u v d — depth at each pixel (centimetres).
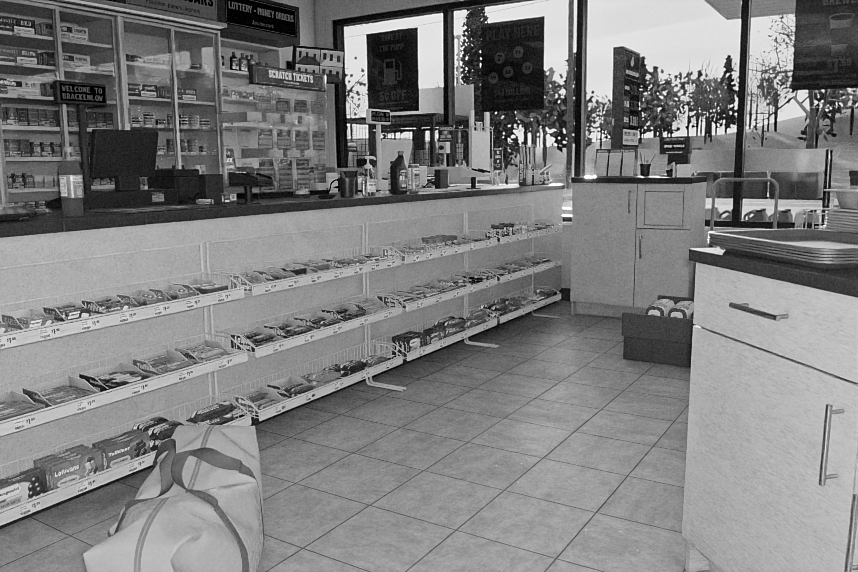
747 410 162.0
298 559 201.6
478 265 450.3
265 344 274.5
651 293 493.2
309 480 253.2
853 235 166.3
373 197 357.1
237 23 539.1
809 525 143.9
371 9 642.1
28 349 219.2
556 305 564.3
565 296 583.5
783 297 148.9
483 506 232.3
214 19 520.7
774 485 154.0
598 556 201.1
